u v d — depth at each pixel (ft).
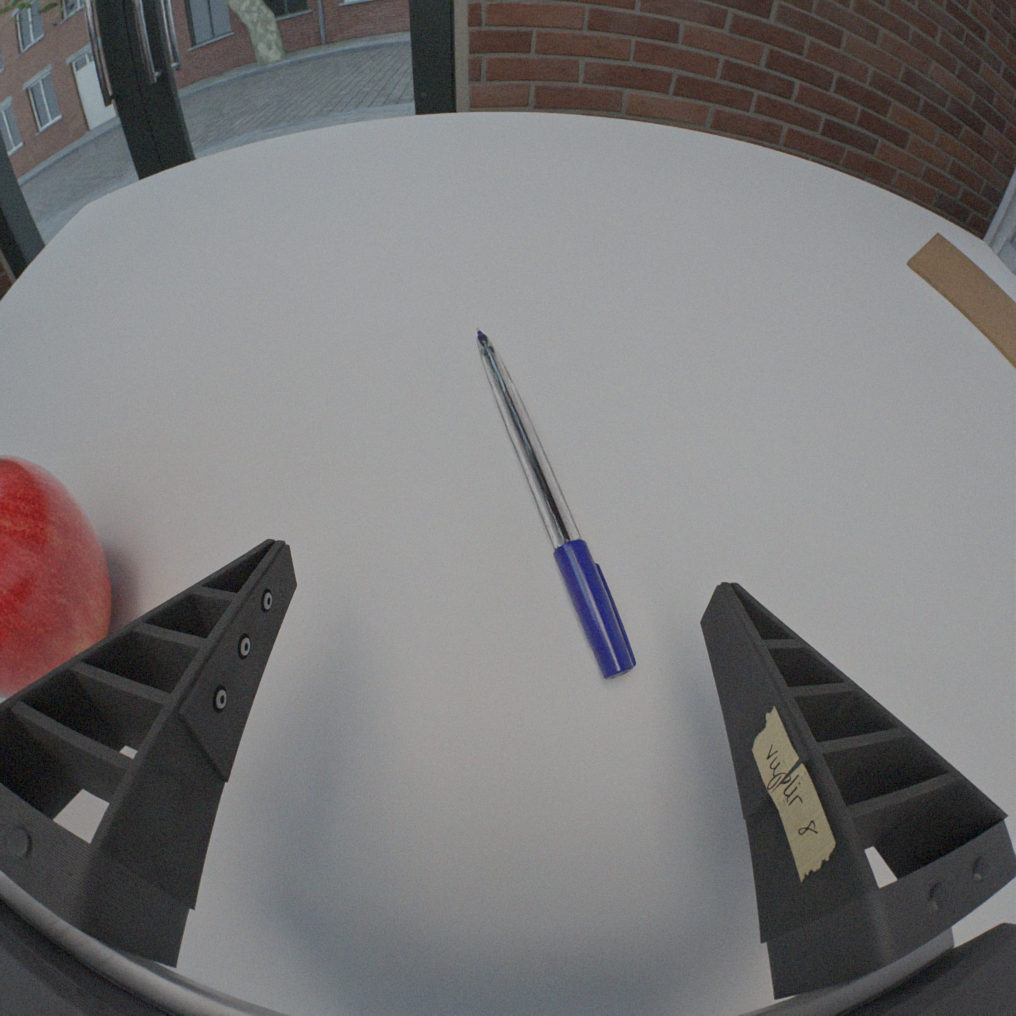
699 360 0.670
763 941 0.165
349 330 0.687
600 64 2.671
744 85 2.675
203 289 0.767
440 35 2.418
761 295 0.771
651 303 0.732
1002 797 0.333
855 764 0.202
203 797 0.190
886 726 0.206
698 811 0.387
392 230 0.838
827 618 0.481
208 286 0.771
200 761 0.192
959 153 2.522
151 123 2.442
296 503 0.541
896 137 2.688
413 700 0.440
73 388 0.652
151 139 2.579
